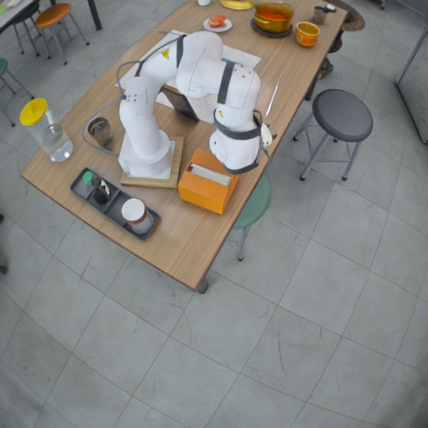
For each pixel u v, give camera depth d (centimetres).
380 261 159.5
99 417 128.1
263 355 143.0
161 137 86.7
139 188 91.2
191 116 96.2
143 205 77.5
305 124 167.5
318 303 152.1
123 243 85.2
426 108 174.2
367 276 156.7
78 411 128.4
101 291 153.8
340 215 169.4
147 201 89.7
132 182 90.2
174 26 119.7
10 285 152.6
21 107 201.0
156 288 155.1
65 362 138.6
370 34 235.6
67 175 92.9
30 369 135.1
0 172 180.0
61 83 207.8
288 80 107.2
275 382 137.6
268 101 103.2
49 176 92.9
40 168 94.1
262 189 122.7
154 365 140.7
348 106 139.5
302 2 130.4
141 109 67.3
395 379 134.0
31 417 123.3
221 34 117.1
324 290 154.5
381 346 142.0
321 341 144.8
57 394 131.1
